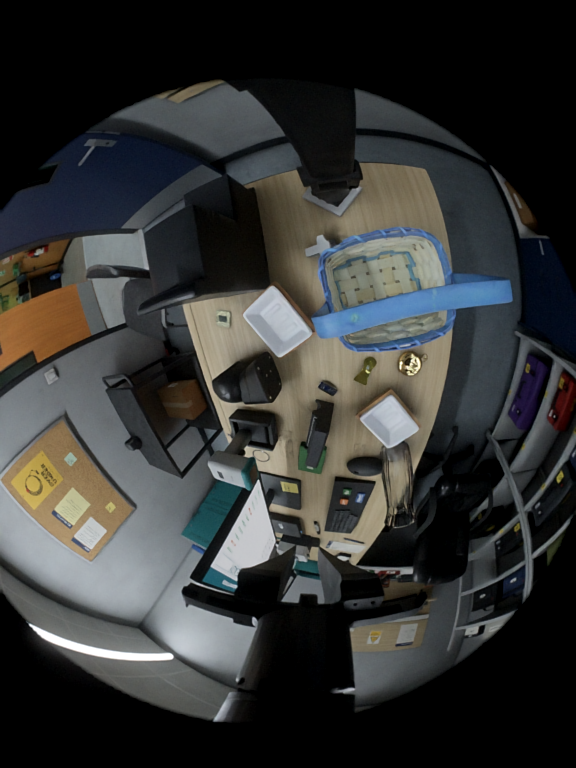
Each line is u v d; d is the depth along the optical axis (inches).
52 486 28.08
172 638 32.47
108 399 47.97
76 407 38.14
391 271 9.75
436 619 19.83
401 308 4.49
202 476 89.01
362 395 15.66
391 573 40.93
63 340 58.89
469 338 31.11
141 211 33.53
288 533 33.46
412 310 4.38
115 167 10.23
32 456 23.98
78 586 22.36
